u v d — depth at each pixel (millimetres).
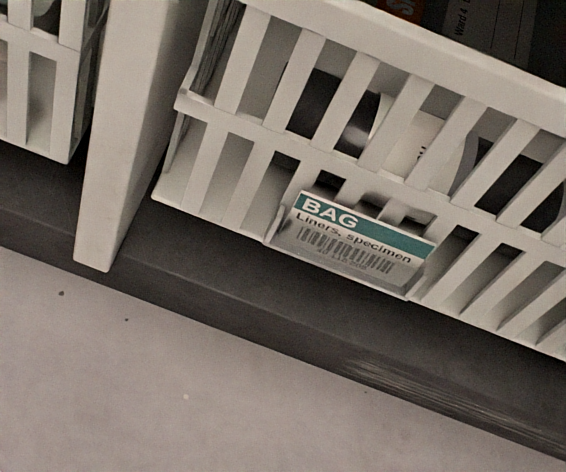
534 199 454
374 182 476
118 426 632
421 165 456
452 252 590
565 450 704
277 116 454
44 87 563
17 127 524
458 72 392
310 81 544
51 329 655
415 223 593
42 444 610
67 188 651
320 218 508
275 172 581
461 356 675
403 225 590
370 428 688
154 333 677
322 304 663
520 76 389
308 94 539
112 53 434
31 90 559
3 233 658
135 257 638
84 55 466
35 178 647
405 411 704
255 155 485
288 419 672
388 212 495
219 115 465
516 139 422
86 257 612
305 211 506
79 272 676
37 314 657
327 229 515
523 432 698
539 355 696
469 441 707
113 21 415
